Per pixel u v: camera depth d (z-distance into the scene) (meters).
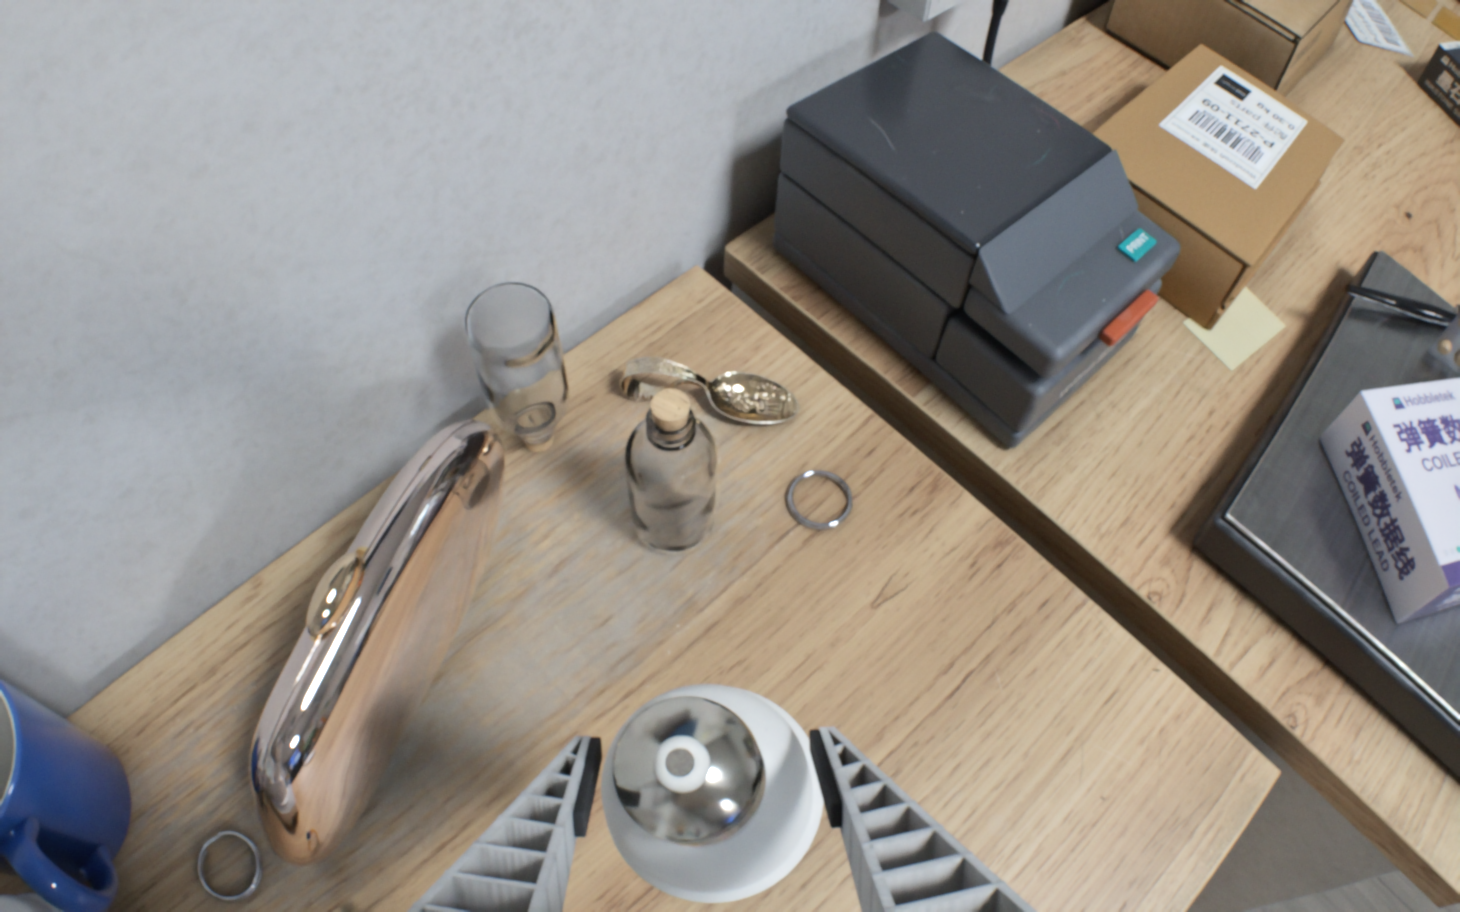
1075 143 0.458
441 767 0.392
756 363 0.512
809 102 0.467
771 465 0.478
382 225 0.380
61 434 0.319
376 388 0.443
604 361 0.510
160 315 0.324
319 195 0.345
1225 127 0.547
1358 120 0.666
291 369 0.394
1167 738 0.402
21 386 0.292
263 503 0.434
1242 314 0.541
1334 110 0.670
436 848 0.373
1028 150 0.453
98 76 0.247
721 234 0.578
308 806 0.319
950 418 0.495
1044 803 0.387
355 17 0.304
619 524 0.458
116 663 0.420
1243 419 0.500
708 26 0.440
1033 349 0.422
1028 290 0.430
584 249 0.491
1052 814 0.385
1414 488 0.383
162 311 0.323
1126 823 0.381
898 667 0.422
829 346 0.532
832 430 0.490
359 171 0.352
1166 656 0.468
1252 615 0.435
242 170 0.312
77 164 0.260
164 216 0.299
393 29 0.319
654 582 0.443
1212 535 0.435
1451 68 0.665
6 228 0.253
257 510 0.434
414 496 0.354
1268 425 0.481
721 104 0.490
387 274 0.400
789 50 0.499
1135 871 0.369
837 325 0.527
